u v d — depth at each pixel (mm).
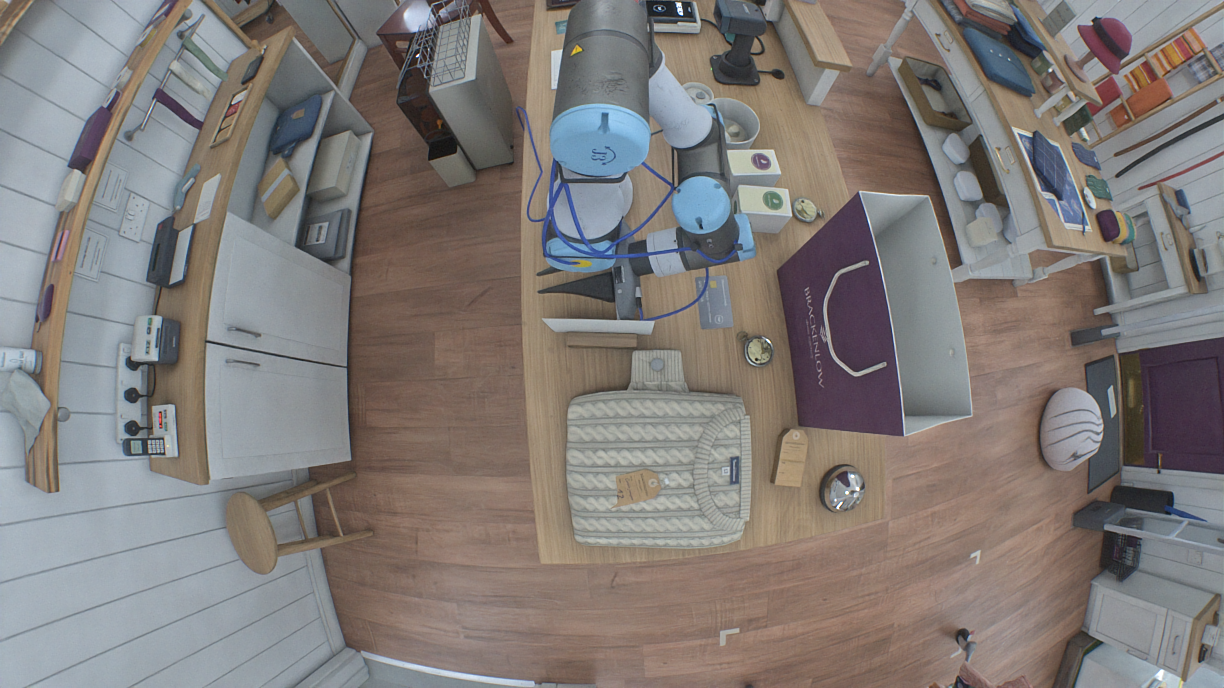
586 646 1425
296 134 1210
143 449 554
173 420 669
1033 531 1403
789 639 1406
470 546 1495
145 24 460
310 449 1207
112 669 316
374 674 1381
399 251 1675
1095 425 1152
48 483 272
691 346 670
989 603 1357
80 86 338
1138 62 867
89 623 312
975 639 1325
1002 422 1510
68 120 335
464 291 1642
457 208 1696
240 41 900
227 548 923
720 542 582
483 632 1435
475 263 1658
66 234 345
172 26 475
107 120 391
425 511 1517
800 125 729
